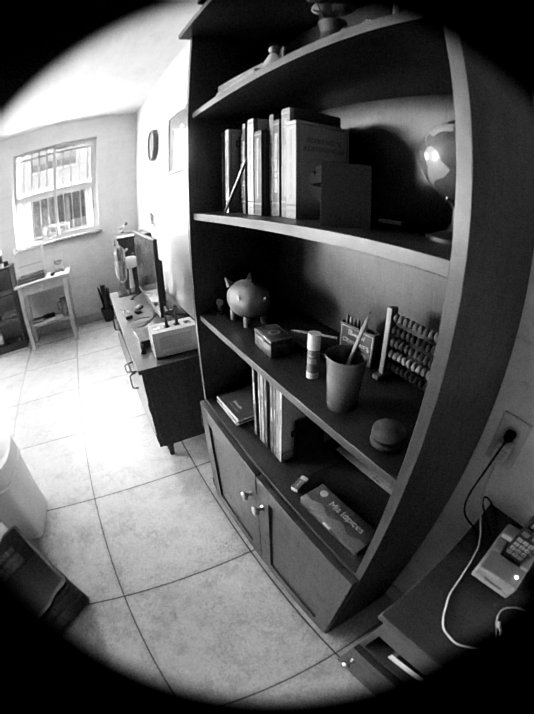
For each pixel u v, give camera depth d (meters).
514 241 0.314
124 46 1.091
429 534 0.721
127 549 1.082
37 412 1.849
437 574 0.404
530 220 0.337
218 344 1.045
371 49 0.283
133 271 2.734
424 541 0.740
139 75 1.622
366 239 0.364
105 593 0.860
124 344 2.028
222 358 1.073
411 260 0.318
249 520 1.036
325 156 0.549
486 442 0.547
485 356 0.369
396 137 0.528
